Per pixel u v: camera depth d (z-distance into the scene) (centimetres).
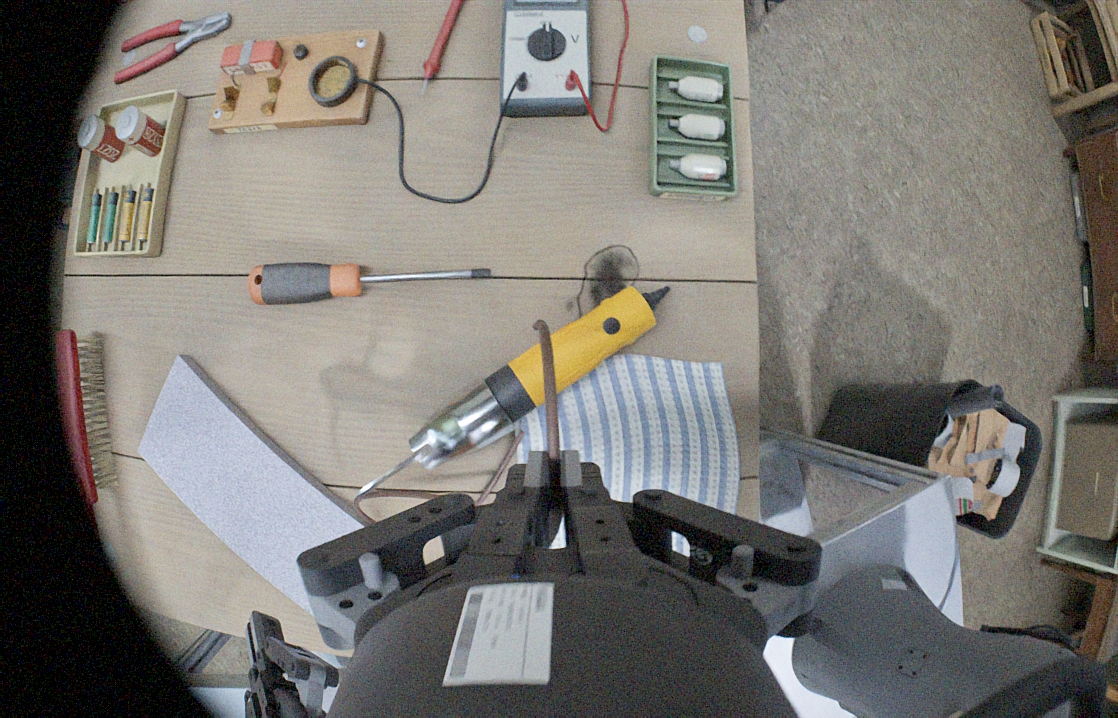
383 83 42.3
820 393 148.9
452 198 43.5
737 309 49.4
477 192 43.8
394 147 42.3
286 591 34.2
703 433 47.5
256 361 37.4
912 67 170.3
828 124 157.3
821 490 146.8
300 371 38.6
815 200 153.5
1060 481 170.1
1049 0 209.0
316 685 17.2
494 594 6.1
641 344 46.8
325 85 38.9
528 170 45.4
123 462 31.2
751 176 51.0
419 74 43.3
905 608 61.4
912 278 161.1
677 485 46.5
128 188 32.8
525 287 44.6
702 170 47.1
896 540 73.5
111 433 31.0
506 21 42.9
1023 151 184.2
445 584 10.0
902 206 162.4
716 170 47.4
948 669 46.5
